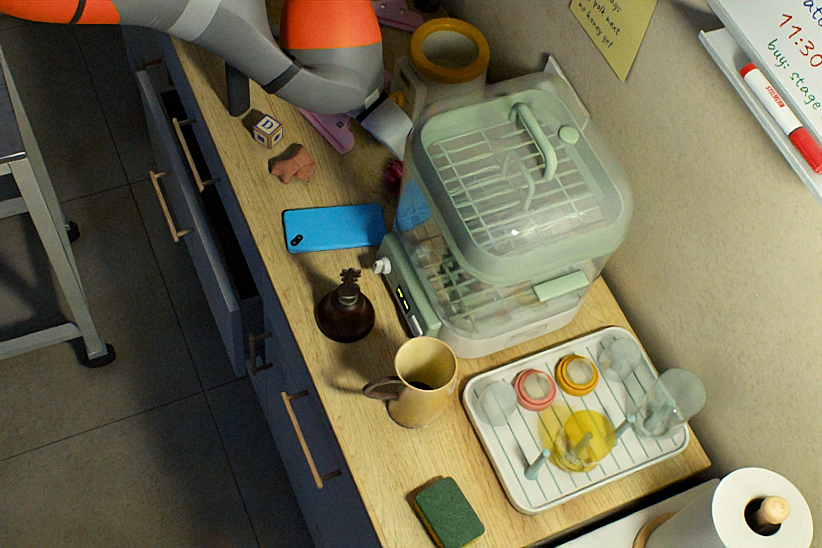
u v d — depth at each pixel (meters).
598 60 1.307
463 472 1.285
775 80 0.983
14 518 2.011
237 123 1.523
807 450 1.145
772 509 1.008
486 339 1.302
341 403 1.313
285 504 2.087
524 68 1.514
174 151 1.705
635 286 1.402
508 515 1.263
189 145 1.977
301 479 1.829
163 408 2.162
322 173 1.494
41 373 2.170
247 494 2.088
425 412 1.251
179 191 1.720
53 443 2.096
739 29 1.012
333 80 1.201
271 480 2.109
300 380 1.457
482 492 1.274
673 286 1.307
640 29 1.194
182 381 2.198
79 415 2.133
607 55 1.276
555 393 1.329
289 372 1.539
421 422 1.284
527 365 1.360
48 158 2.449
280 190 1.471
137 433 2.127
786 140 0.960
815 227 1.015
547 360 1.368
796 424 1.149
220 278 1.592
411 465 1.282
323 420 1.372
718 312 1.228
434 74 1.443
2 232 2.333
